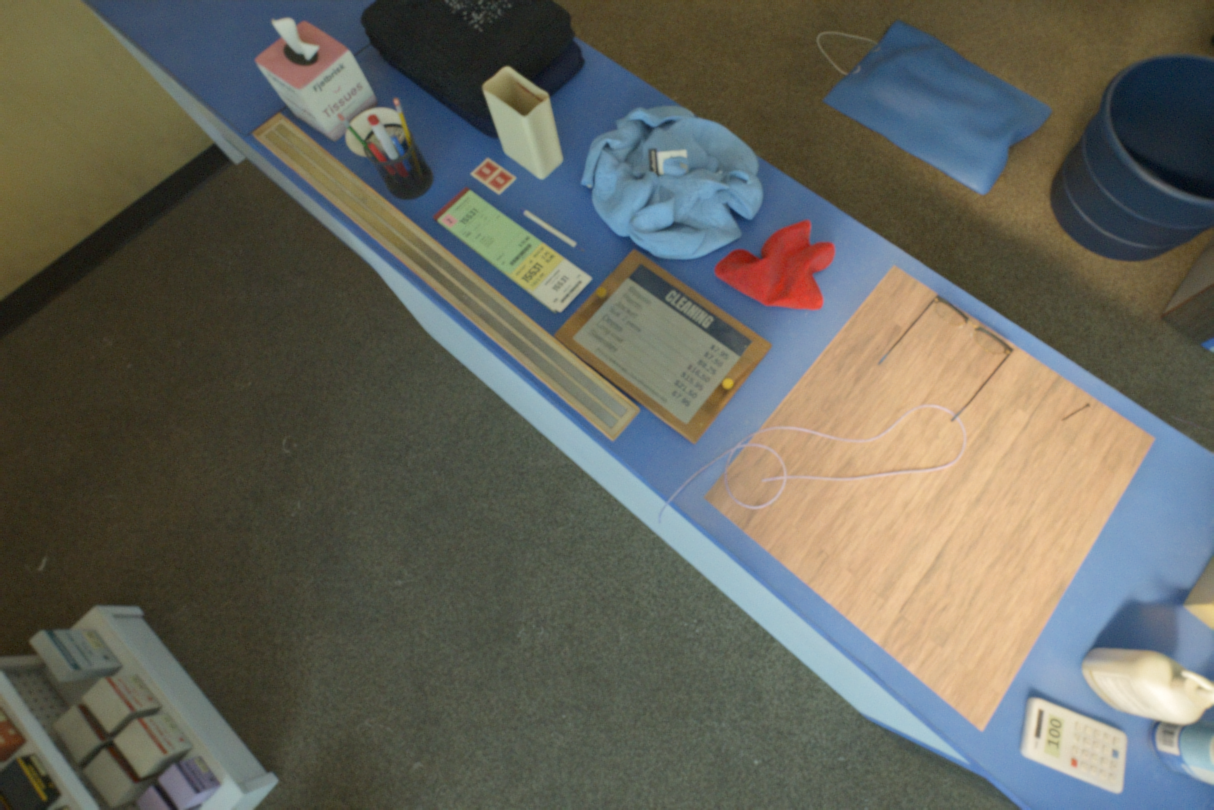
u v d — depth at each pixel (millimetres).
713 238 1054
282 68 1056
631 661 1680
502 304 1031
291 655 1693
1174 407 1918
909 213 2176
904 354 993
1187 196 1718
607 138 1105
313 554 1787
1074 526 896
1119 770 780
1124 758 785
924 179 2226
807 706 1638
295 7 1279
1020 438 942
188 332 2040
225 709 1648
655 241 1035
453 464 1876
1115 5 2517
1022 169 2237
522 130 1018
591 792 1574
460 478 1861
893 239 2139
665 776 1585
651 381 964
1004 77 2389
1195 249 2114
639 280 1026
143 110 1959
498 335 1011
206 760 1485
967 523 899
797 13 2518
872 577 874
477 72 1089
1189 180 2114
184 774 1405
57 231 1980
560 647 1694
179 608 1739
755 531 897
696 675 1667
